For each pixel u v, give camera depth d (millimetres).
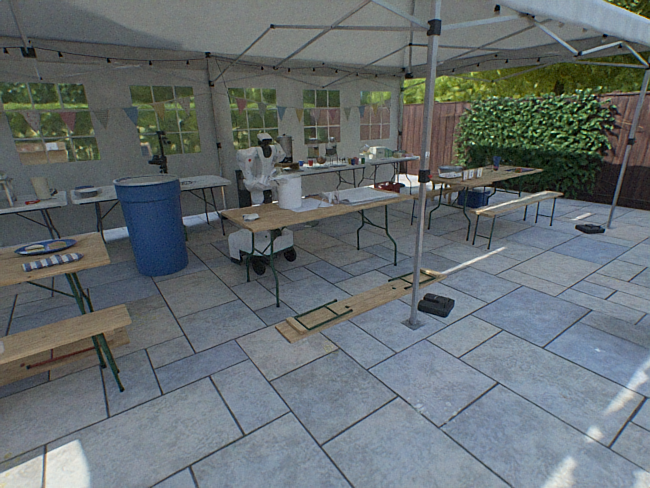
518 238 4598
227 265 3963
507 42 5196
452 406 1991
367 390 2120
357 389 2130
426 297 3057
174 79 4929
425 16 5119
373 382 2182
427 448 1745
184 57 4876
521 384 2140
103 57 4317
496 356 2391
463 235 4759
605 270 3629
